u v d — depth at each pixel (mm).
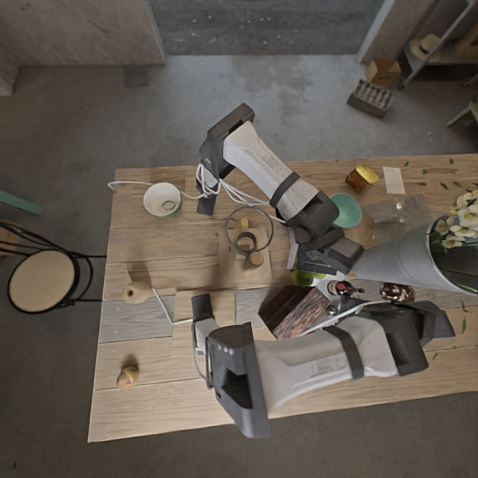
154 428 555
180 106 1995
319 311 415
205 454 1251
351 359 213
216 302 641
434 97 2199
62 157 1775
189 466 1231
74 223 1616
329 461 1271
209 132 285
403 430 1336
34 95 1946
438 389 615
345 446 1297
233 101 2046
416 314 277
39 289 1050
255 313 651
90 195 1689
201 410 572
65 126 1865
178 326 617
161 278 667
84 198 1679
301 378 205
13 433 1234
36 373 1325
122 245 691
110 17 1743
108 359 595
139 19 1772
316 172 810
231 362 210
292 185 296
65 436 1242
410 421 1352
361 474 1261
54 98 1948
